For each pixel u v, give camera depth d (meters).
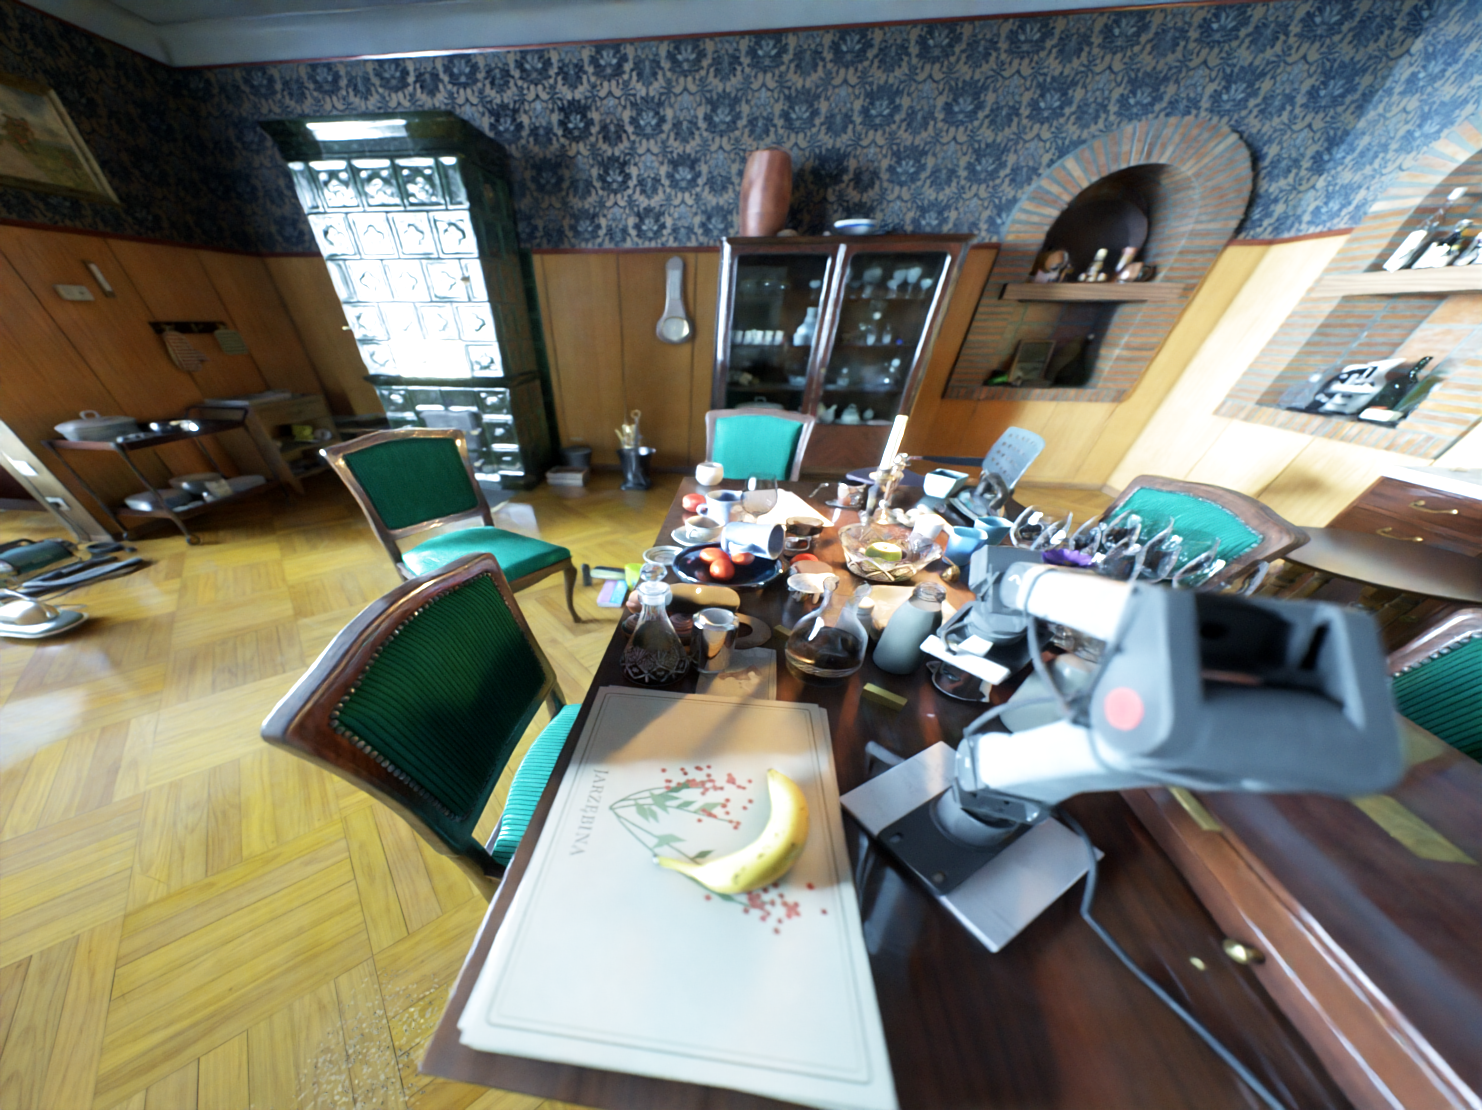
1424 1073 0.302
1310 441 2.292
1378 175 2.164
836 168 2.606
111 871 1.083
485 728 0.736
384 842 1.145
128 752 1.379
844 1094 0.320
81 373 2.447
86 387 2.471
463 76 2.558
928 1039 0.366
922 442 3.509
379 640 0.592
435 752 0.622
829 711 0.673
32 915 1.003
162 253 2.722
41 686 1.623
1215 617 0.273
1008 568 0.528
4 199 2.149
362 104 2.687
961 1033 0.370
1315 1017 0.356
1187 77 2.240
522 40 2.442
